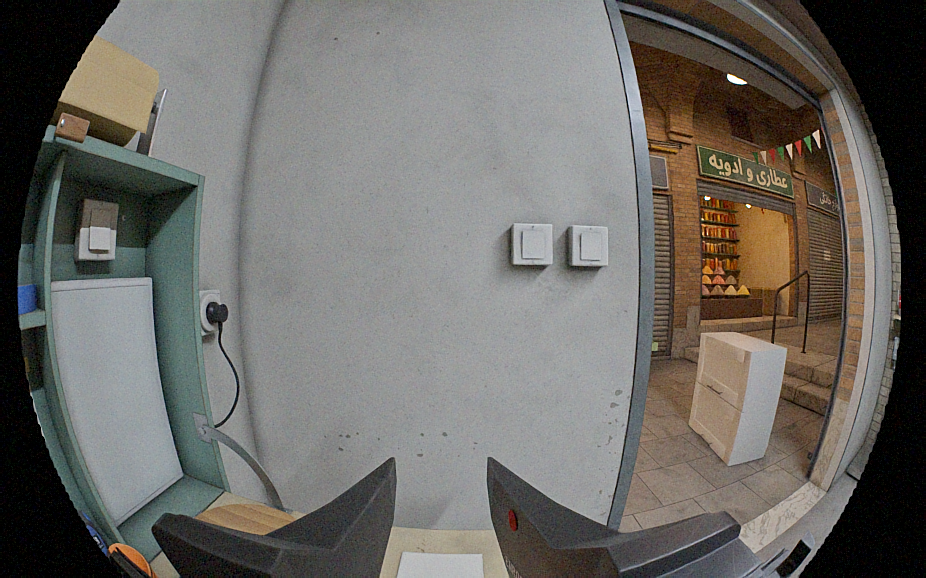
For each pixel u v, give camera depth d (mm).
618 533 58
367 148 709
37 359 128
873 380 718
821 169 4296
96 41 82
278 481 742
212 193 600
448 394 727
